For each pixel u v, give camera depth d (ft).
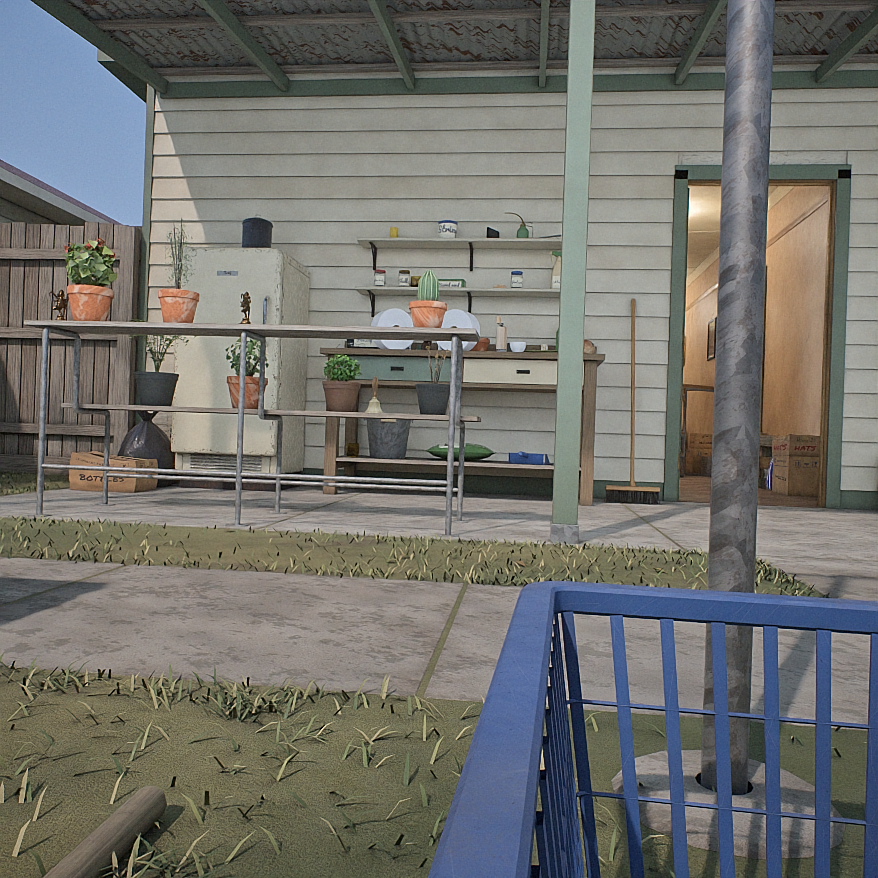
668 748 1.972
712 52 15.626
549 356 14.553
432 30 14.852
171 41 15.677
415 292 16.573
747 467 2.730
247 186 17.425
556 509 9.399
